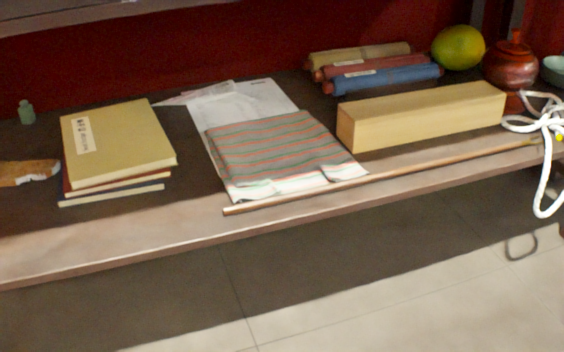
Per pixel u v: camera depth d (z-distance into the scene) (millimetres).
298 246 1181
